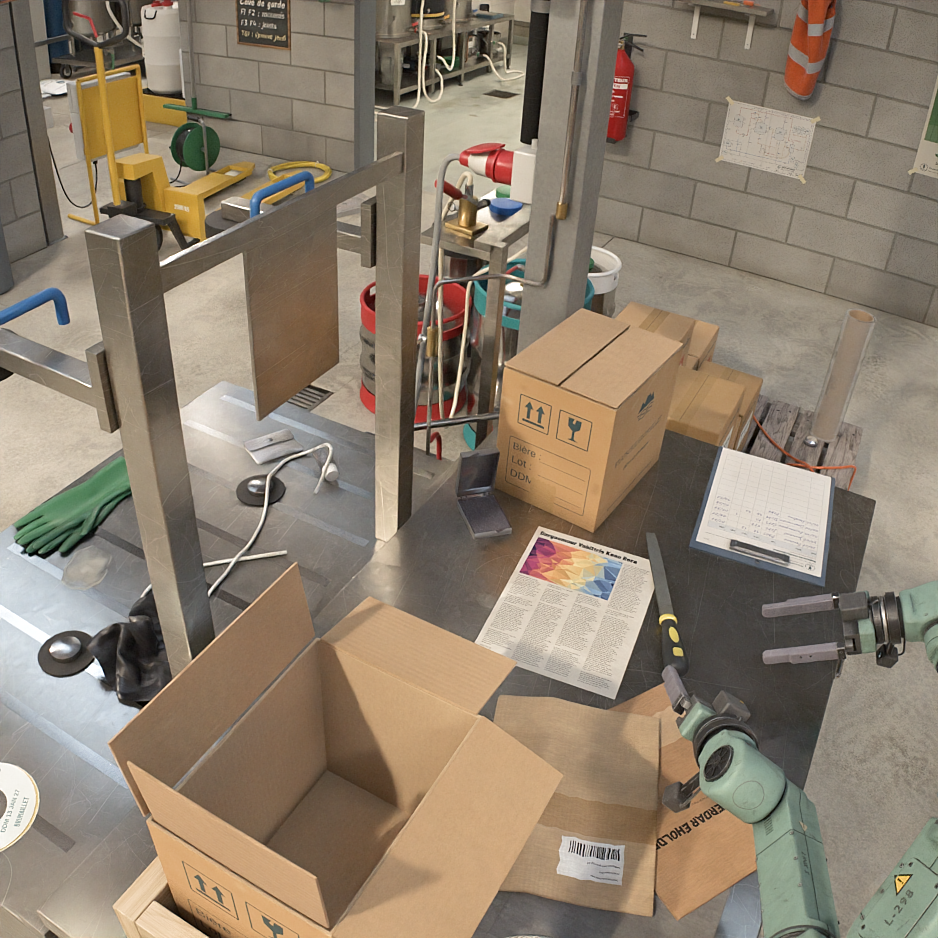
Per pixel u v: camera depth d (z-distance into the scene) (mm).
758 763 840
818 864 774
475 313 2775
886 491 2936
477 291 2717
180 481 1005
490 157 1694
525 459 1466
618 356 1435
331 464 1821
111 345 886
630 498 1533
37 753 1257
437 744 915
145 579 1569
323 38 4876
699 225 4385
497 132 6172
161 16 5690
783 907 729
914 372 3645
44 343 3480
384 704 925
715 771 853
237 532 1684
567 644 1254
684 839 1002
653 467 1610
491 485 1505
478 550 1407
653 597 1338
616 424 1338
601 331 1502
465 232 1990
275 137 5403
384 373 1429
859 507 1542
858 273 4095
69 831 1158
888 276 4026
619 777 1064
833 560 1423
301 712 947
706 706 968
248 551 1643
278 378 1141
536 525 1463
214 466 1847
